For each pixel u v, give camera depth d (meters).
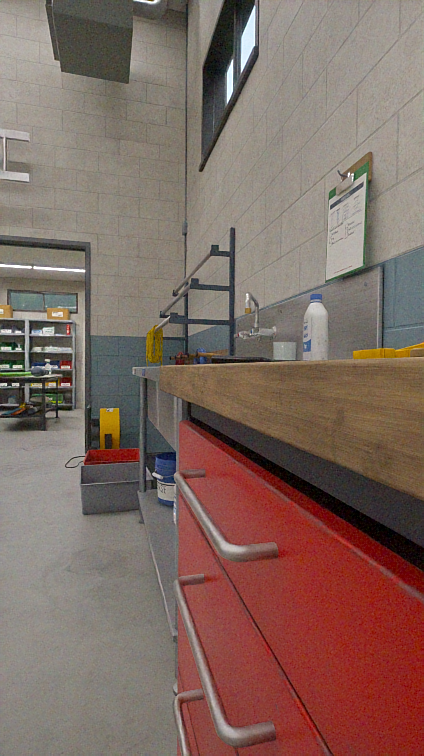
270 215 2.085
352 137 1.389
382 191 1.237
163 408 1.732
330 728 0.220
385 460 0.143
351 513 0.518
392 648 0.172
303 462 0.301
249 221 2.392
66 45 3.423
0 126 3.911
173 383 0.599
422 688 0.156
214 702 0.314
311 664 0.240
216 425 0.540
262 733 0.289
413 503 0.193
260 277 2.219
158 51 4.264
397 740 0.169
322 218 1.581
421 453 0.127
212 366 0.379
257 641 0.326
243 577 0.360
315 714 0.236
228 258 2.805
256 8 2.266
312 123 1.660
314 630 0.237
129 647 1.328
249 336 2.126
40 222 4.022
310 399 0.196
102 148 4.150
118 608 1.543
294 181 1.818
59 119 4.041
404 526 0.199
